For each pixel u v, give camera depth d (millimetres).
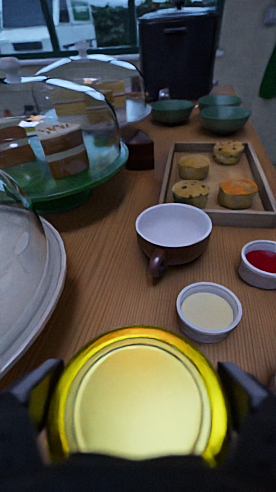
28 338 202
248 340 286
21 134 442
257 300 325
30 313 223
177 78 1031
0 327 214
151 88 1093
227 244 408
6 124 420
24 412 63
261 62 1926
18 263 272
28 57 2202
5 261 275
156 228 410
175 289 345
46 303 231
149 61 1025
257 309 315
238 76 2013
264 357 271
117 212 493
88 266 387
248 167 593
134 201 520
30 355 286
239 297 330
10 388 96
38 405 92
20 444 51
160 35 942
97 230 453
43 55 2174
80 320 317
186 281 355
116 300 337
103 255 404
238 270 359
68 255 408
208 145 657
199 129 832
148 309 324
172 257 333
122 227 456
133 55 2009
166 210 396
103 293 347
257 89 2060
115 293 346
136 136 603
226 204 465
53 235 305
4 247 293
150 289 348
